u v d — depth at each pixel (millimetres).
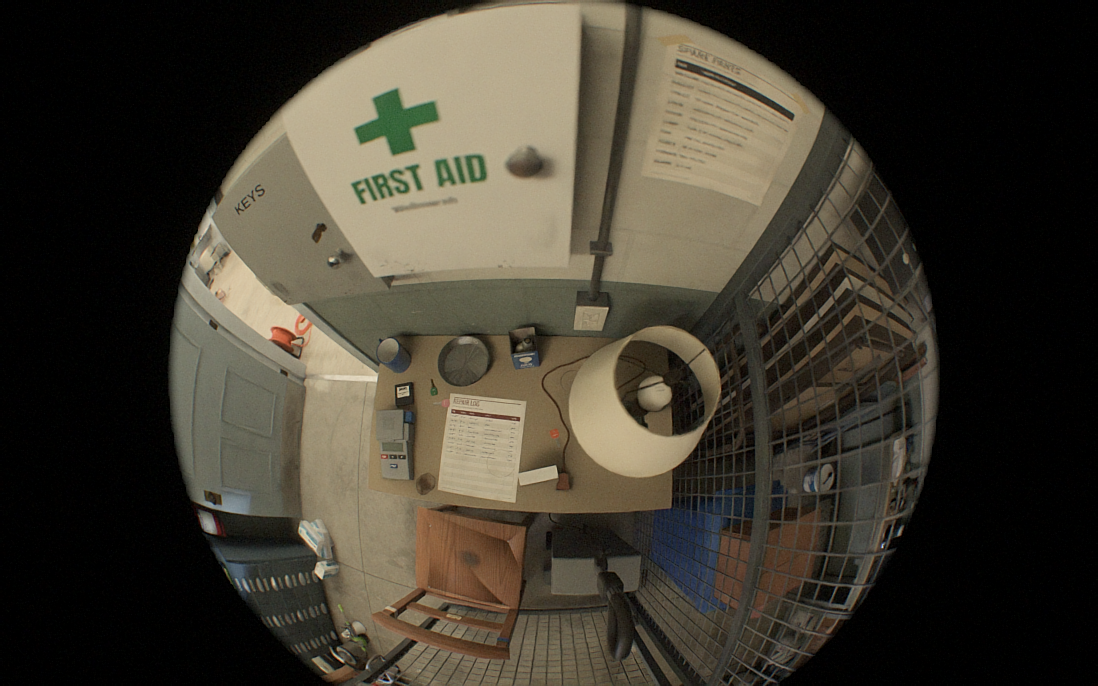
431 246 384
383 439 819
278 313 1903
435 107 178
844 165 161
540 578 1396
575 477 840
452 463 849
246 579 473
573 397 609
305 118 116
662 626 1266
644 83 227
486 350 907
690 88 214
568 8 65
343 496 1496
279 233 331
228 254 2420
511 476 840
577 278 683
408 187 276
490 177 278
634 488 829
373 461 844
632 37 136
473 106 185
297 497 1415
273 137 156
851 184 222
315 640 766
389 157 227
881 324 382
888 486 619
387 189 272
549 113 200
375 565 1372
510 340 859
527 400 905
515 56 131
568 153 248
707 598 681
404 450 819
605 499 821
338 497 1491
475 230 361
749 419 867
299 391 1609
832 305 468
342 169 221
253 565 626
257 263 381
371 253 381
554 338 960
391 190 275
